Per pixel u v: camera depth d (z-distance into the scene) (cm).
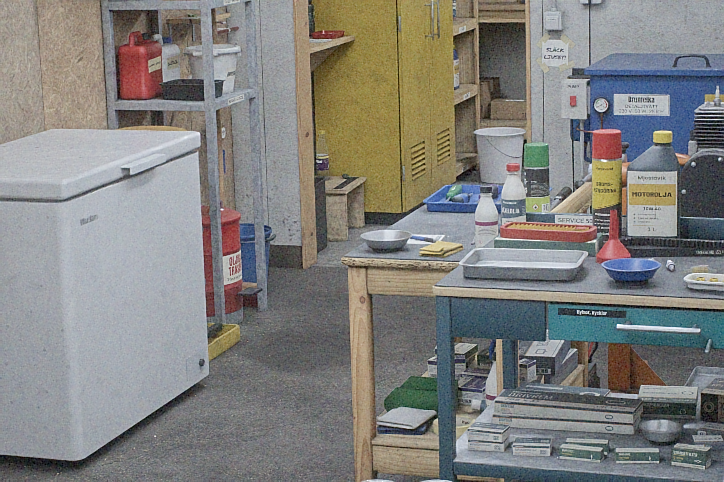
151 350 558.7
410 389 450.4
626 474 354.1
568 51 719.2
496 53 1060.7
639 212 388.4
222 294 662.7
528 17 721.0
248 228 741.4
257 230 697.0
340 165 864.4
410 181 863.3
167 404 584.3
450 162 926.9
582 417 380.7
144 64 659.0
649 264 357.9
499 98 1046.9
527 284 356.6
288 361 630.6
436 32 894.7
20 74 602.0
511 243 384.3
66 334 510.2
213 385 604.1
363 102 854.3
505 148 959.2
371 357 432.8
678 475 352.3
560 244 381.3
